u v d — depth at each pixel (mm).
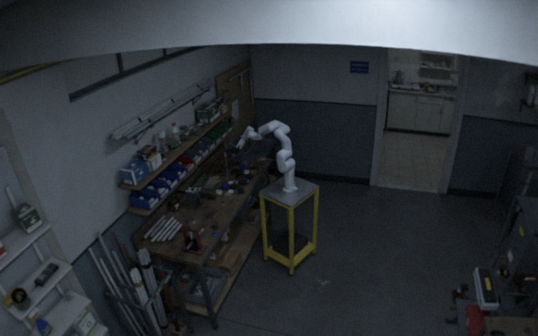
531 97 3137
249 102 4473
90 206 2023
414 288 2959
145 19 807
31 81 1480
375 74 3946
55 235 1742
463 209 3972
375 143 4367
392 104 6084
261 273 3361
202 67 3245
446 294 2818
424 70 6036
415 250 3433
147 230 2622
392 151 5608
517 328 1496
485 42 567
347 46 3900
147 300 2103
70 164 1830
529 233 1599
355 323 2700
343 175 4777
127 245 2421
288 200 2950
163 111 2457
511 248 1825
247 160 3587
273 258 3392
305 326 2732
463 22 567
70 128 1800
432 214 3963
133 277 1949
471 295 2740
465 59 3428
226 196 3070
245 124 4423
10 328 1366
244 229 3735
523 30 520
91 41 897
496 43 558
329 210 4251
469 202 4090
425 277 3062
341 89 4193
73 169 1858
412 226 3804
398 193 4459
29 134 1518
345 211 4203
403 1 594
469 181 4121
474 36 571
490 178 3980
